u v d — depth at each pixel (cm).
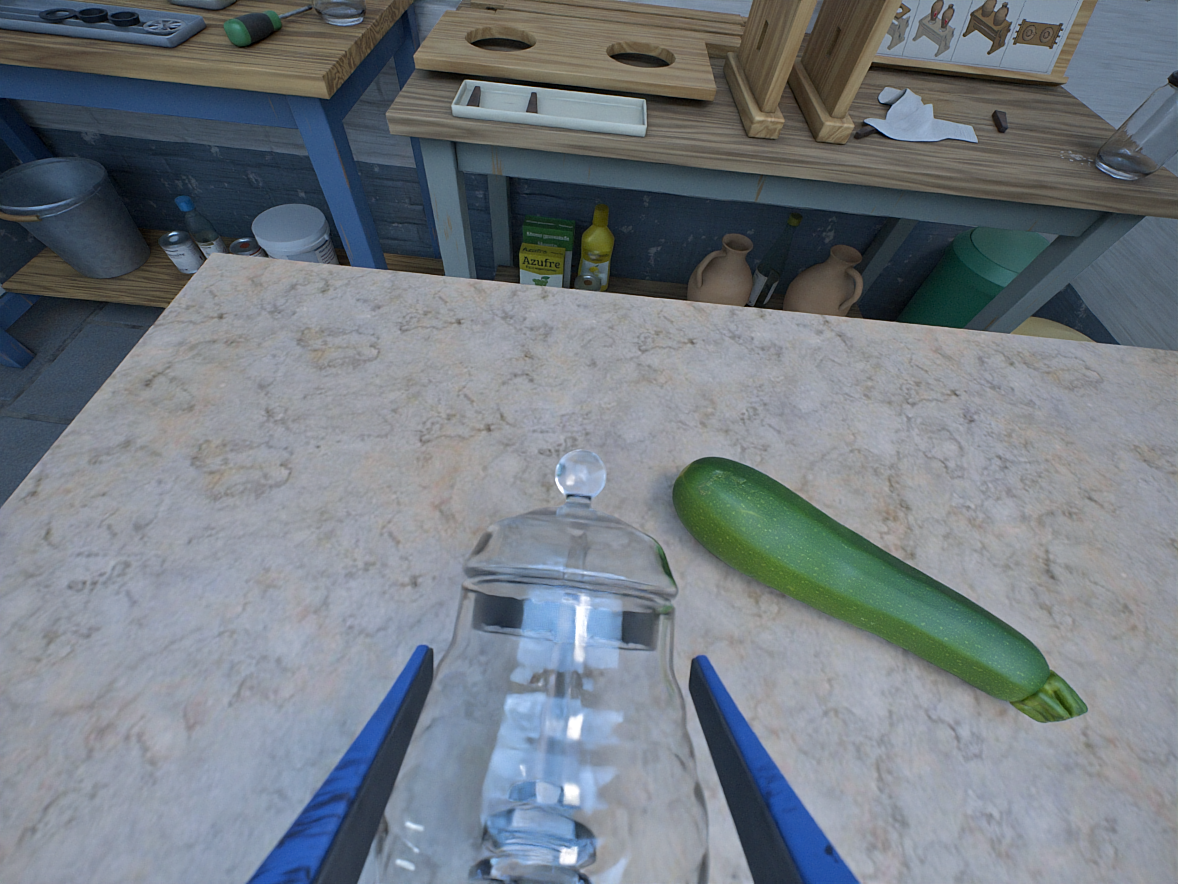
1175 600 26.4
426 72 81.3
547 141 73.6
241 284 35.5
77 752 19.3
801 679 22.8
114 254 136.2
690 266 162.6
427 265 153.8
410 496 26.7
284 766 19.5
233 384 30.2
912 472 30.1
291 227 130.2
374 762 8.6
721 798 19.9
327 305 34.8
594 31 88.7
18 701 20.1
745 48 83.3
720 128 77.0
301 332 33.1
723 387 33.0
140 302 136.7
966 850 19.5
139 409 28.7
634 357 34.0
